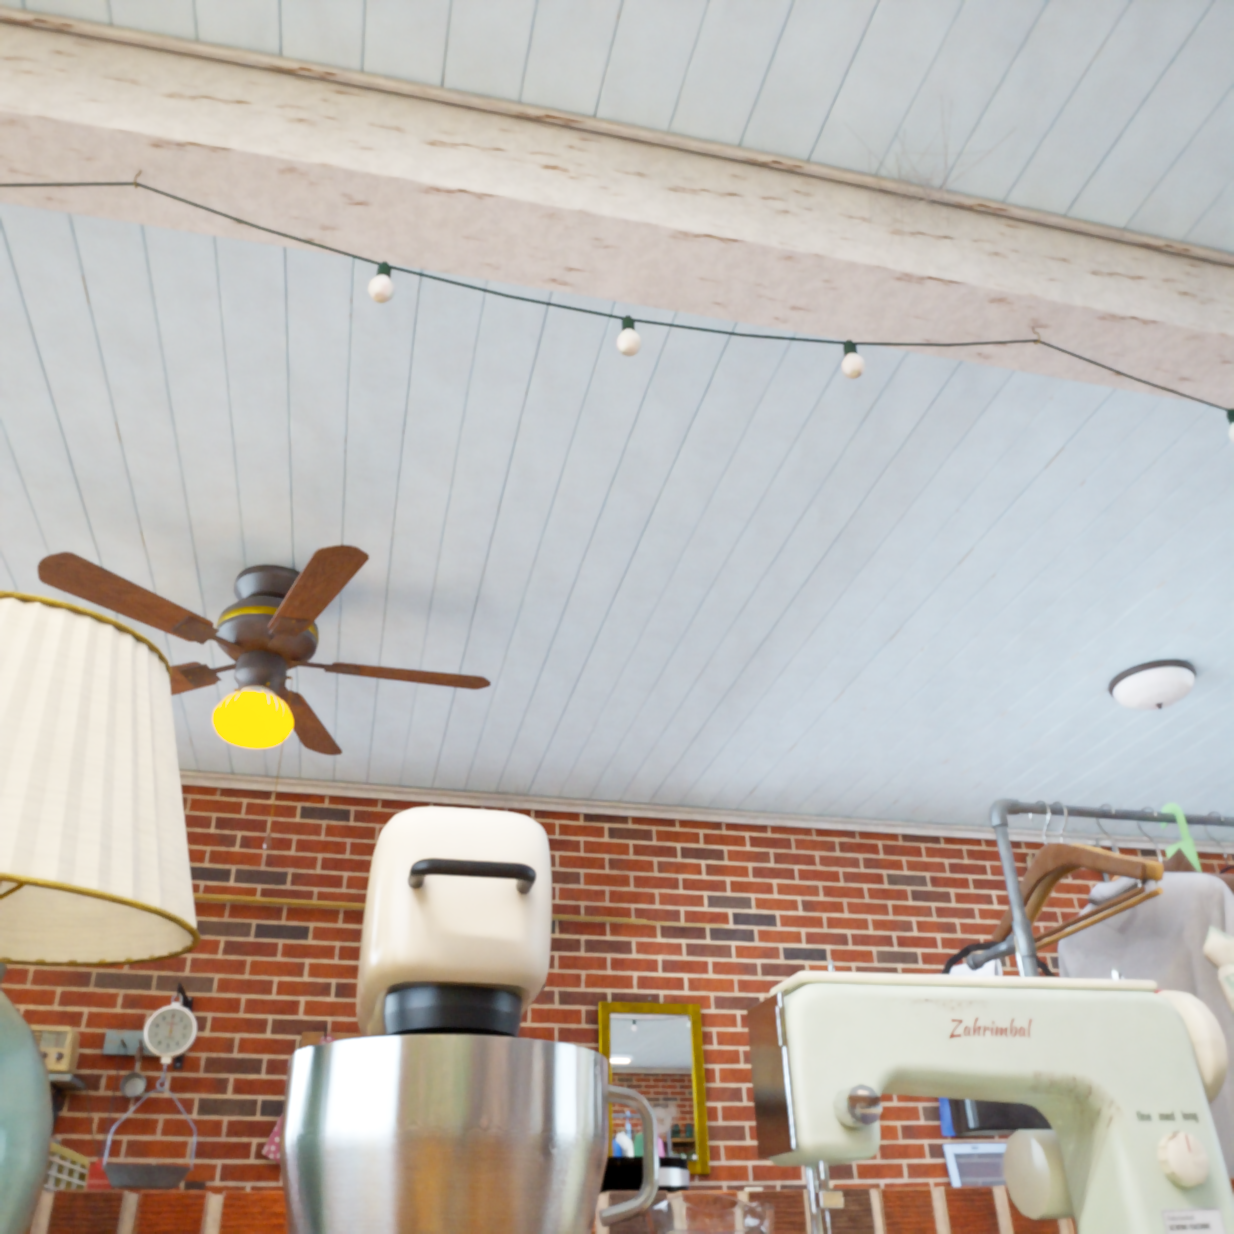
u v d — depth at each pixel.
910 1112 4.232
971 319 1.959
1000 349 2.025
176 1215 0.895
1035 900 1.931
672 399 2.474
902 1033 0.735
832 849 4.768
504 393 2.447
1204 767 4.429
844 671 3.634
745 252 1.821
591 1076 0.624
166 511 2.801
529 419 2.524
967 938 4.691
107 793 0.669
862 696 3.798
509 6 1.685
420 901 0.649
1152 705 3.682
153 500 2.760
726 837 4.681
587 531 2.914
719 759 4.251
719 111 1.850
